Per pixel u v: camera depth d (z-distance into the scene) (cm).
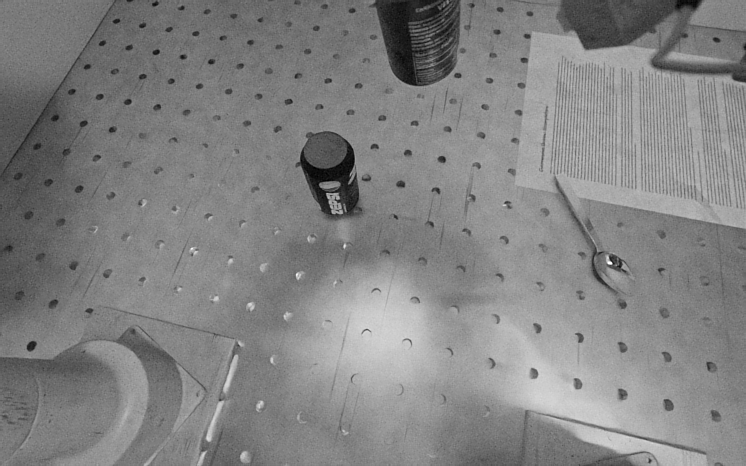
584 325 46.5
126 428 35.6
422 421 43.1
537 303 47.6
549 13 65.3
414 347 46.1
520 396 43.8
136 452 37.1
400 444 42.4
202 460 42.2
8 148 56.3
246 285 49.3
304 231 51.8
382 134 57.2
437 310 47.6
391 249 50.6
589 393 43.8
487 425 42.8
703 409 42.9
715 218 51.1
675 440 41.9
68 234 52.5
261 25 65.8
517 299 47.8
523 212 52.1
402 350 46.0
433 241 50.9
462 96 59.4
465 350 45.8
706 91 58.6
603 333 46.1
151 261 50.8
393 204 53.0
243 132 57.9
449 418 43.2
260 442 42.8
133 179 55.4
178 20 66.7
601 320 46.7
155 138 57.9
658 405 43.2
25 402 26.3
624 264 48.2
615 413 43.0
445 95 59.5
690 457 40.1
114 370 37.0
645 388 43.8
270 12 66.9
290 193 54.1
